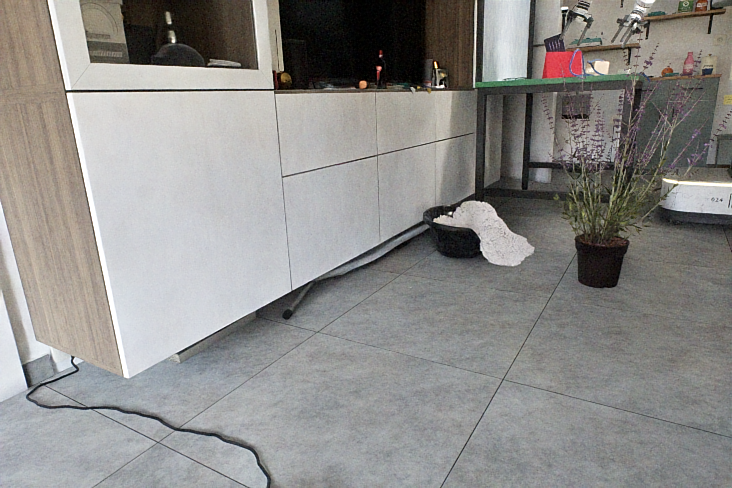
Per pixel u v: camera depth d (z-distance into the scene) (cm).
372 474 97.5
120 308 109.3
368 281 201.3
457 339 150.2
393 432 109.5
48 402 126.5
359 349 146.6
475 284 193.2
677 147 398.9
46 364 136.8
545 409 115.3
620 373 128.5
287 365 139.4
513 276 199.9
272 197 148.3
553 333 151.3
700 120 386.3
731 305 165.3
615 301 172.3
